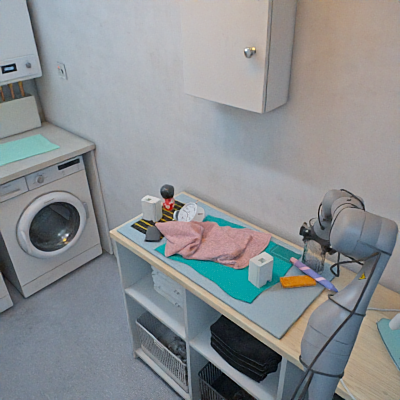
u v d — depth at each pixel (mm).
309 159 1350
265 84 1185
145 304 1760
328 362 708
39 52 2405
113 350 2171
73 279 2665
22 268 2411
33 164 2154
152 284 1866
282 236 1592
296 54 1226
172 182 1984
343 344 705
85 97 2240
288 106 1322
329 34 1129
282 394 1263
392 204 1208
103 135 2277
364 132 1176
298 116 1311
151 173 2087
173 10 1507
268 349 1395
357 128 1186
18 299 2523
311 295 1304
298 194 1445
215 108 1561
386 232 688
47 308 2450
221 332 1466
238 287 1338
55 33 2182
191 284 1378
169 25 1554
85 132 2416
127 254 1771
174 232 1552
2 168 2122
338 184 1311
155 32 1625
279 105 1286
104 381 2014
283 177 1461
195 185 1859
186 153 1807
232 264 1432
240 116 1487
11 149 2326
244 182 1617
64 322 2351
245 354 1392
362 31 1063
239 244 1524
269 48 1138
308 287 1336
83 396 1947
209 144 1672
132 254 1796
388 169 1171
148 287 1850
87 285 2611
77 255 2703
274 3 1077
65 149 2317
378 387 1034
